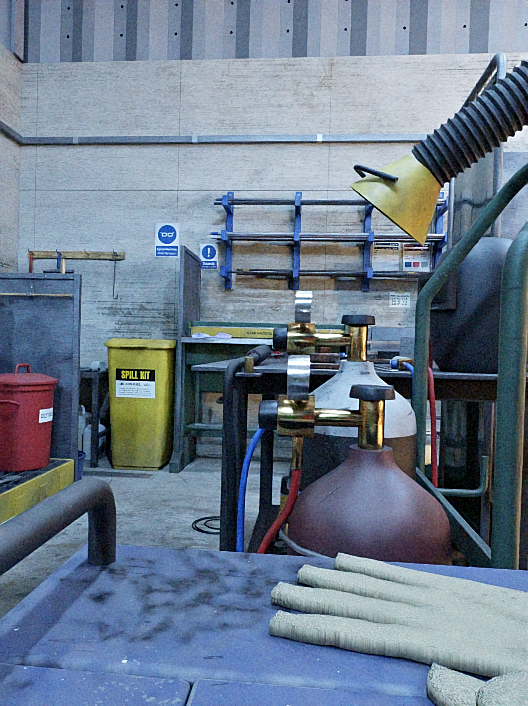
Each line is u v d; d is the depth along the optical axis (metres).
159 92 4.402
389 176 1.537
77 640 0.299
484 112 1.476
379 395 0.635
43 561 2.195
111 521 0.403
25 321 2.799
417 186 1.545
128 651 0.290
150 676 0.274
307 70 4.288
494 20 4.186
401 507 0.596
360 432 0.659
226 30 4.467
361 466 0.637
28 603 0.339
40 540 0.293
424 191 1.553
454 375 1.082
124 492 3.234
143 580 0.376
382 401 0.650
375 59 4.237
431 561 0.583
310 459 0.827
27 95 4.507
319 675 0.273
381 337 3.992
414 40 4.302
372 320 0.864
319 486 0.651
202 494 3.239
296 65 4.295
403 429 0.809
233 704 0.249
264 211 4.342
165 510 2.909
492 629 0.309
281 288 4.340
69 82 4.471
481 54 4.162
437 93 4.198
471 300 1.144
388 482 0.621
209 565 0.405
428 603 0.337
